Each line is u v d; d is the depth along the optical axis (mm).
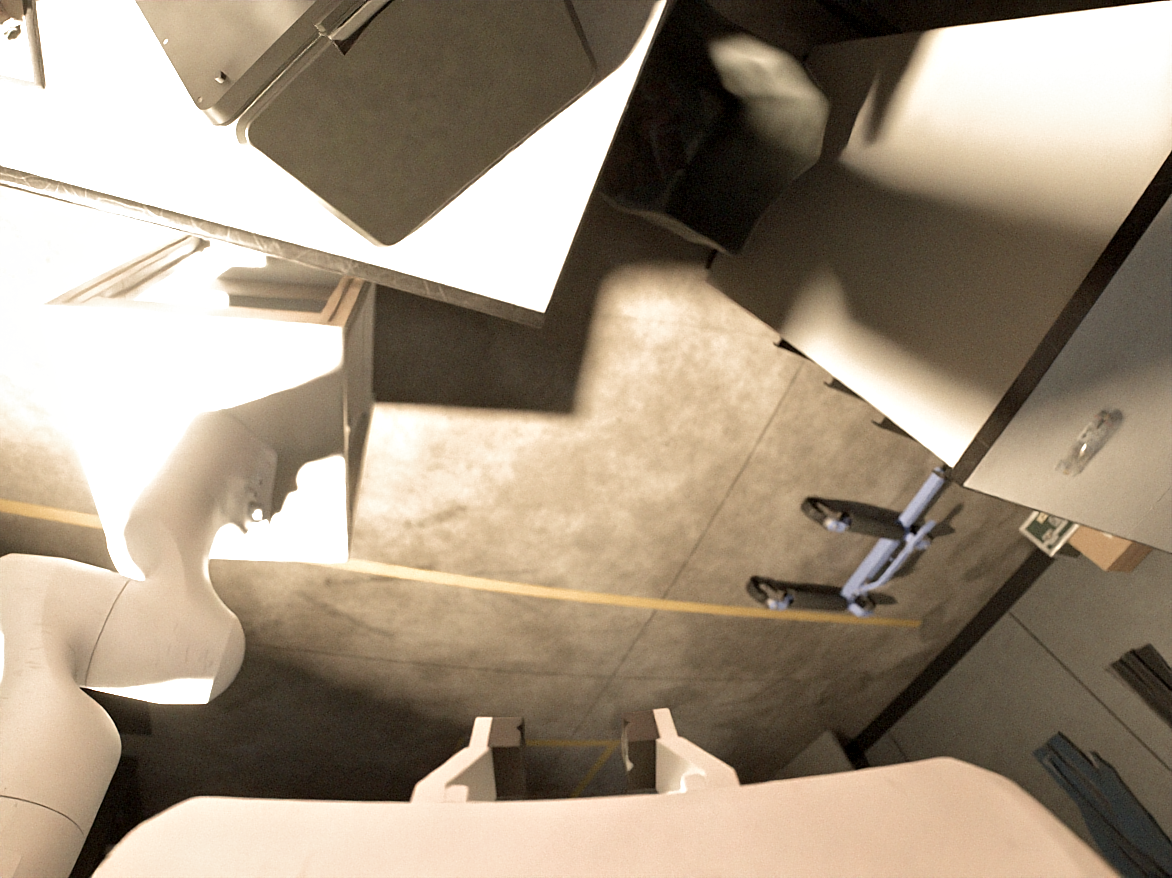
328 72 326
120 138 394
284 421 756
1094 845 2050
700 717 2639
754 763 3132
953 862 90
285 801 114
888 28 966
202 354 678
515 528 1720
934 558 2373
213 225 448
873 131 900
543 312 565
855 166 930
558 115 465
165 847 98
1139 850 1823
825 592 2293
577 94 444
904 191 819
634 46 445
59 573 443
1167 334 595
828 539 2099
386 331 1308
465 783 137
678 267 1380
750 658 2437
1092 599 2297
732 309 1476
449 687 2084
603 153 491
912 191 804
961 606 2698
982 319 667
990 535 2395
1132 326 572
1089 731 2182
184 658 471
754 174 994
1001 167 667
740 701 2643
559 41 393
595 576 1910
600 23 430
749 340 1540
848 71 982
